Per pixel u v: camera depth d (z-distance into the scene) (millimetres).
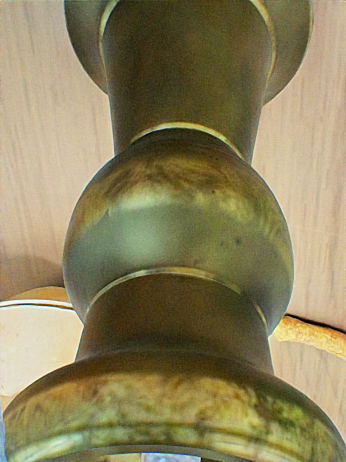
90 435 155
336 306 328
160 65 212
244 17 221
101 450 155
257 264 191
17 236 310
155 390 154
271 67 238
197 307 180
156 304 180
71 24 240
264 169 283
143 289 183
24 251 315
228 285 187
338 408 374
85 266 195
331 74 257
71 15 238
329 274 316
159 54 213
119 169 193
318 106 265
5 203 299
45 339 307
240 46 218
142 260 186
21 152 283
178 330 176
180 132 204
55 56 257
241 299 187
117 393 155
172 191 186
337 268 314
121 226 188
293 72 248
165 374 156
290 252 199
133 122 211
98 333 183
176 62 211
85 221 193
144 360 158
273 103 265
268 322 198
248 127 216
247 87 217
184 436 153
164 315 178
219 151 195
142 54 215
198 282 184
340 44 249
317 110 266
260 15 225
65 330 308
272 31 230
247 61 219
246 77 218
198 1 216
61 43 254
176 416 153
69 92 266
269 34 229
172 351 161
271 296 196
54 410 158
